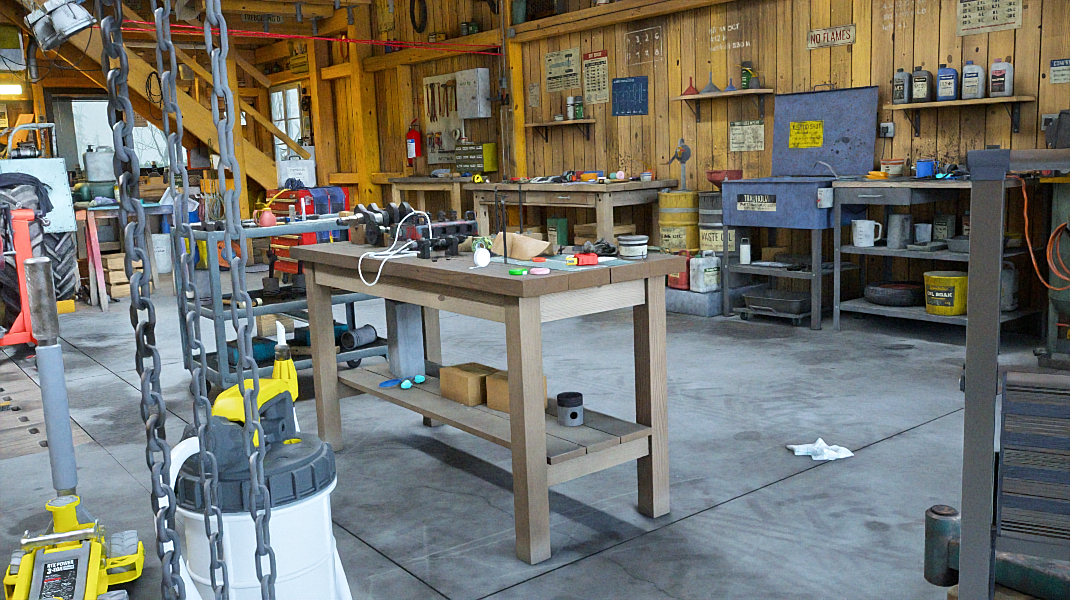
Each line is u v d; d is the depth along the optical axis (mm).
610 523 2773
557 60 7977
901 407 3830
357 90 10556
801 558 2489
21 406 4450
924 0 5315
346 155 11434
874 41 5596
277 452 1609
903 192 4926
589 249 2769
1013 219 5075
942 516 1736
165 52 12253
